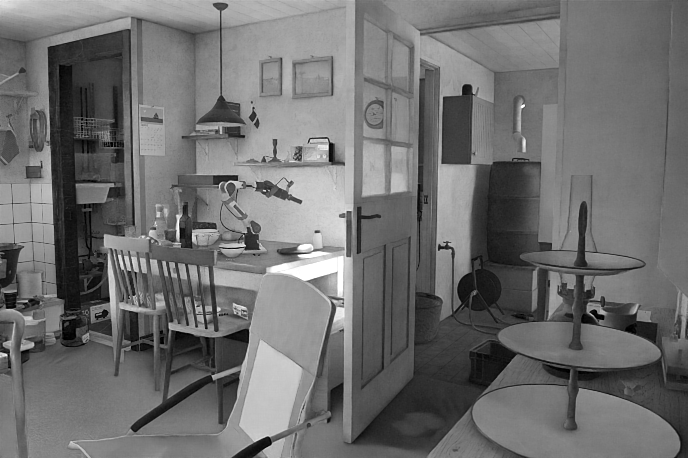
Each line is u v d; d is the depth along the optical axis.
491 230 4.932
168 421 2.654
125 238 2.976
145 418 2.089
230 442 2.180
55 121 3.958
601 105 1.441
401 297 2.990
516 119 5.235
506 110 5.376
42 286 4.247
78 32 3.767
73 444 1.927
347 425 2.442
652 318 1.272
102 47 3.610
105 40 3.588
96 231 4.698
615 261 0.714
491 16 2.827
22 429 1.271
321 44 3.391
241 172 3.813
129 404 2.840
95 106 4.616
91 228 4.655
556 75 5.106
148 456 1.977
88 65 4.533
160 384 3.118
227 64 3.801
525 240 4.750
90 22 3.594
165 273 3.122
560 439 0.686
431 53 4.025
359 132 2.356
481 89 5.080
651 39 1.366
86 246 4.591
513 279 4.822
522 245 4.759
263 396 2.072
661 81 1.363
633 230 1.426
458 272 4.810
